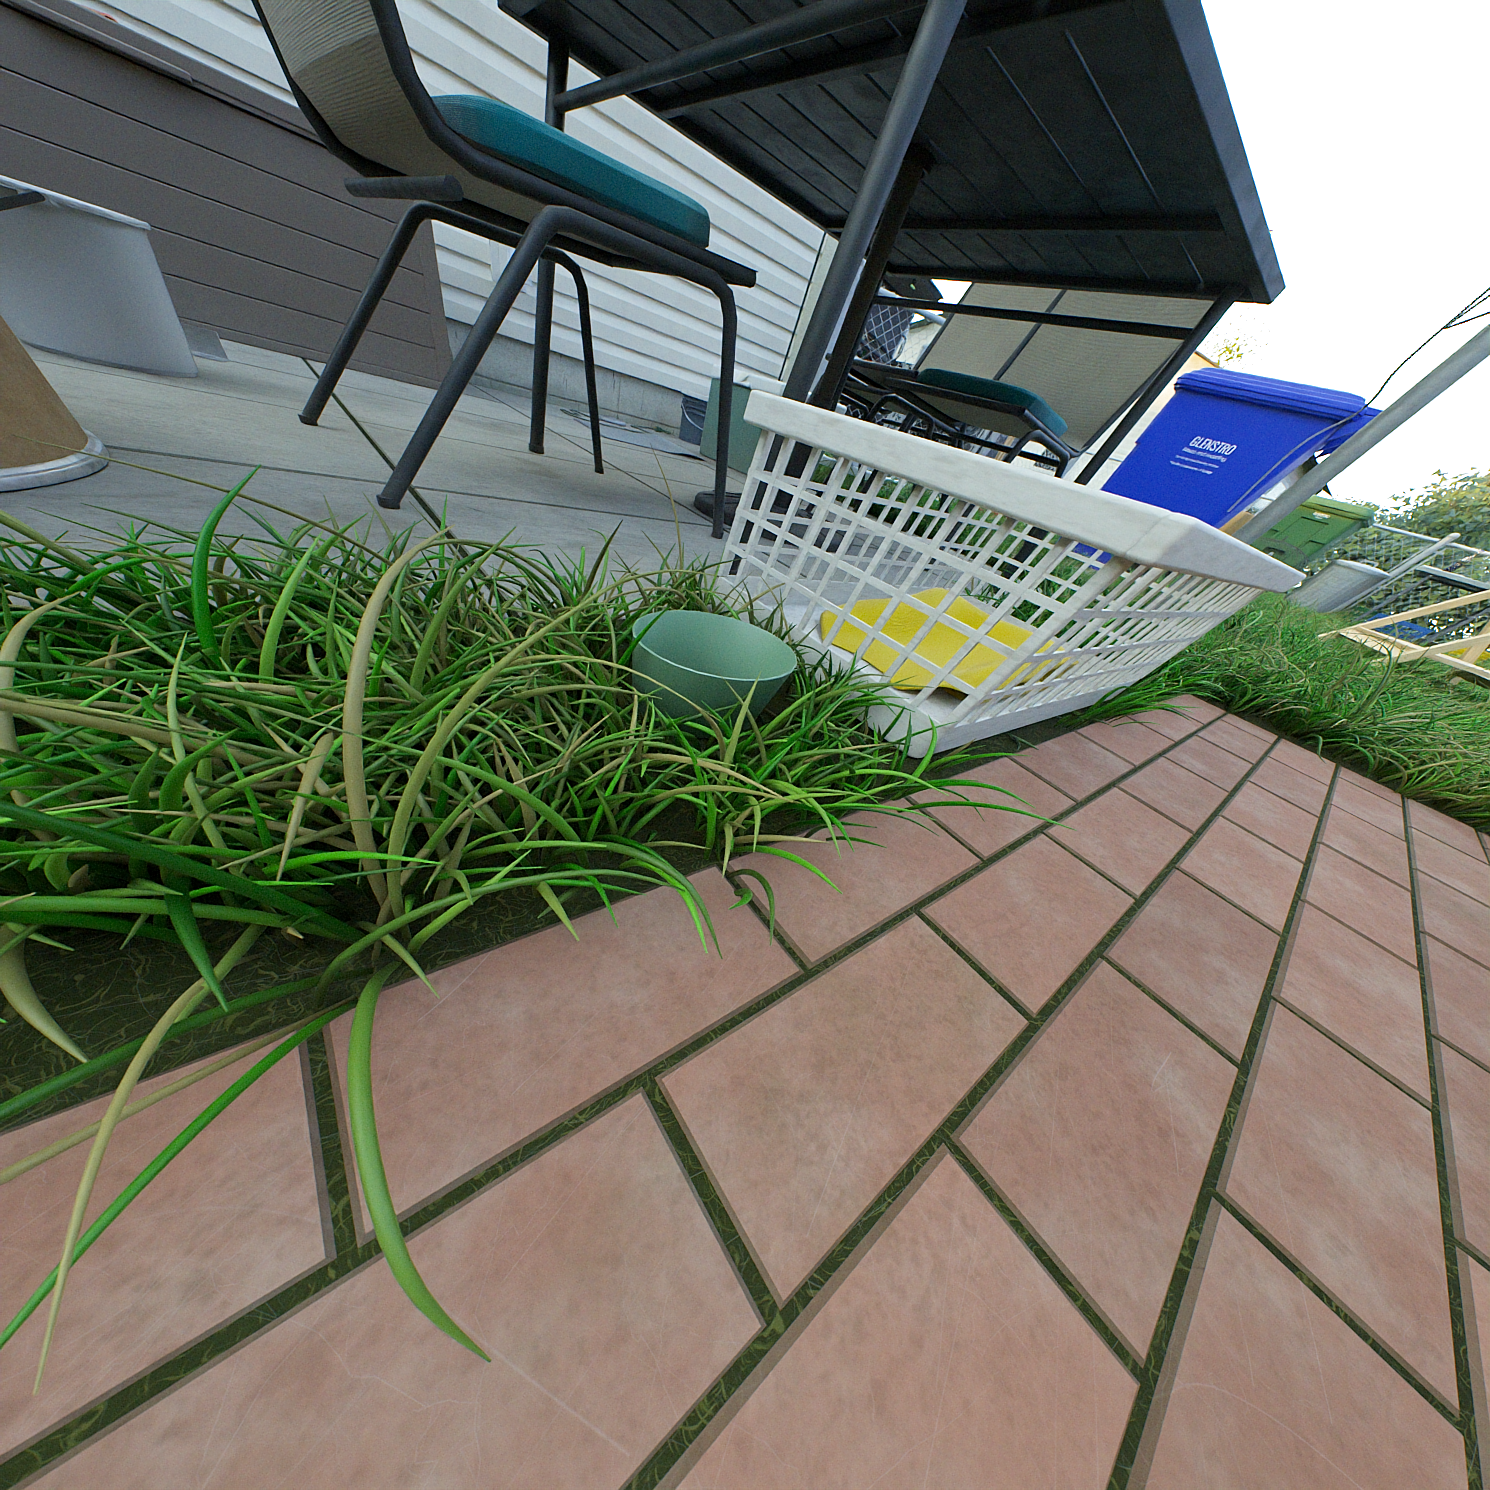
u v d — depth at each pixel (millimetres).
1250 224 657
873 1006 246
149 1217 136
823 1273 164
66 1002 169
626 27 682
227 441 666
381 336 1442
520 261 519
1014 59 532
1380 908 466
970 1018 255
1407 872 548
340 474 679
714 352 2376
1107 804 490
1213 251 752
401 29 394
